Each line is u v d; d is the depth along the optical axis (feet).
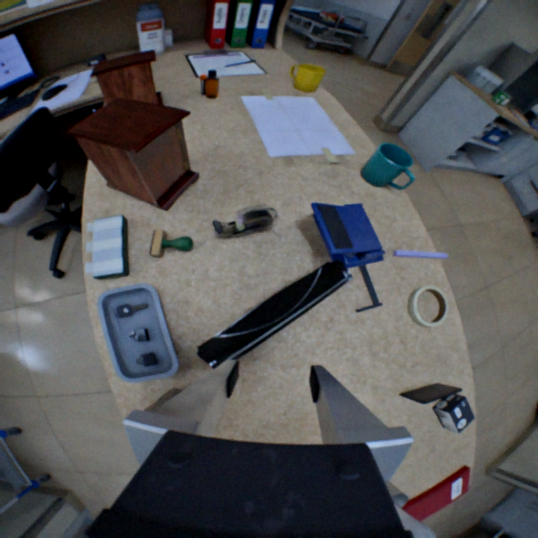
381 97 6.336
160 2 1.093
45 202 2.080
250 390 1.112
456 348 1.364
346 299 1.318
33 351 2.885
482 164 5.315
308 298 1.133
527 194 5.514
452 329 1.393
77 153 3.910
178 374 1.076
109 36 1.440
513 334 4.615
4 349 2.722
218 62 1.824
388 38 5.487
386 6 3.626
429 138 4.771
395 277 1.410
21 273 3.162
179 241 1.159
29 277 3.185
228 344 1.010
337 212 1.172
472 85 2.720
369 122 5.601
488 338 4.410
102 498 2.189
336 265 1.180
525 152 4.252
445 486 0.984
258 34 1.812
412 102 4.317
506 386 4.201
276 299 1.078
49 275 3.282
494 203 5.784
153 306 1.130
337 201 1.483
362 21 5.111
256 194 1.399
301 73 1.588
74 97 1.437
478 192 5.720
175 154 1.039
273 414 1.094
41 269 3.272
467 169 5.805
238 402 1.086
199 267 1.233
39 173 1.602
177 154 1.054
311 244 1.369
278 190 1.432
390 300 1.364
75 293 3.314
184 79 1.662
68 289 3.302
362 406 0.329
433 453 1.135
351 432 0.243
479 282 4.741
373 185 1.566
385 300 1.358
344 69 6.743
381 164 1.344
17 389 2.576
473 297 4.591
